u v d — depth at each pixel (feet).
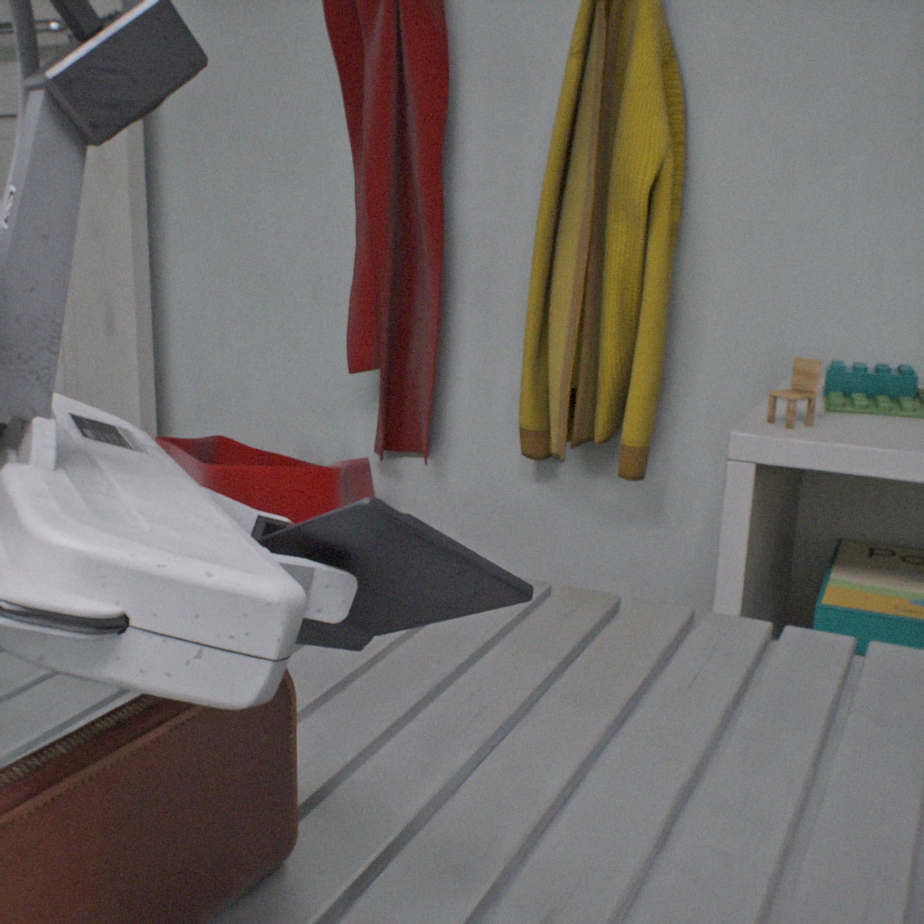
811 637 2.444
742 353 4.133
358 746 1.955
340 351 4.889
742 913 1.526
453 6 4.309
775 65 3.858
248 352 5.104
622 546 4.519
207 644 0.941
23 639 0.908
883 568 3.538
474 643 2.389
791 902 1.551
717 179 4.029
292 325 4.966
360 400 4.902
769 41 3.849
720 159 4.009
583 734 2.008
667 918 1.514
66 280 1.089
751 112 3.927
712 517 4.327
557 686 2.194
